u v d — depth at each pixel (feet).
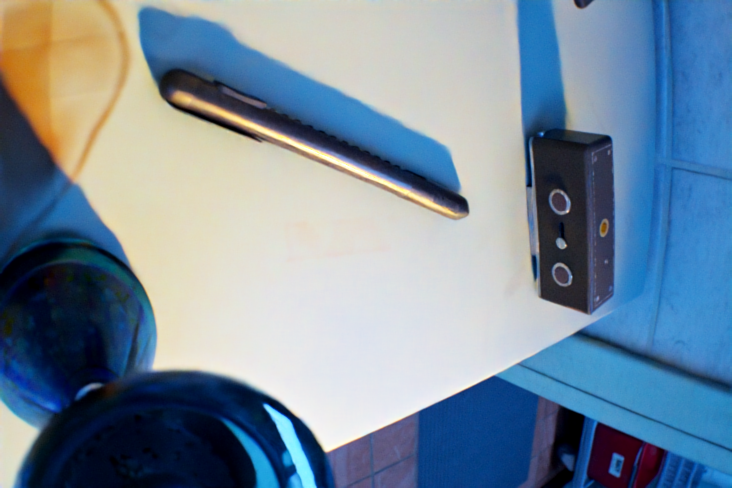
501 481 6.532
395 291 0.777
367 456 5.069
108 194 0.524
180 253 0.585
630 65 1.046
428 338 0.835
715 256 1.161
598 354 1.428
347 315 0.736
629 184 1.115
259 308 0.656
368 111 0.692
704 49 1.070
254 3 0.572
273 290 0.663
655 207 1.271
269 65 0.601
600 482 6.687
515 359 0.980
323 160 0.637
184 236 0.584
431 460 5.620
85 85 0.484
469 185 0.822
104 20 0.479
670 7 1.110
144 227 0.555
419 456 5.491
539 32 0.855
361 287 0.741
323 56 0.638
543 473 7.178
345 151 0.644
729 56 1.022
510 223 0.895
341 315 0.730
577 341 1.477
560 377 1.540
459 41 0.757
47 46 0.445
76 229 0.510
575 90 0.939
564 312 1.048
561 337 1.062
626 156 1.088
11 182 0.453
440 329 0.847
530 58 0.852
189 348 0.611
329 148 0.630
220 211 0.603
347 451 4.907
